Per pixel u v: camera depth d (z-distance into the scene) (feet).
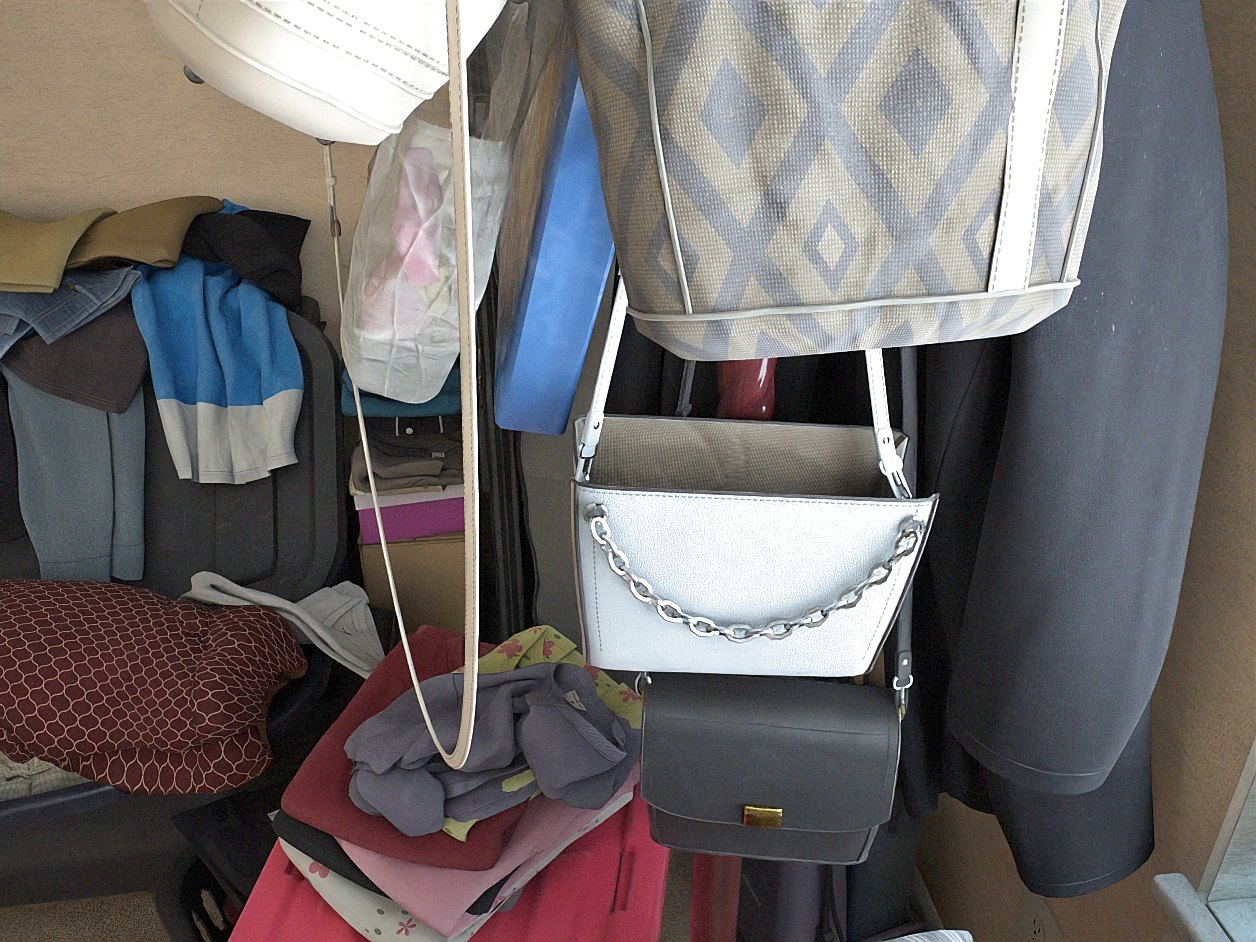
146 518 5.772
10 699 4.467
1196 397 2.289
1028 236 1.627
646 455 2.481
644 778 2.784
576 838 4.152
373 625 5.583
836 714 2.713
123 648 4.586
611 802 4.115
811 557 2.285
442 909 3.676
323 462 5.869
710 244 1.566
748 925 5.000
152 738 4.530
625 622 2.360
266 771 5.202
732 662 2.437
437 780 3.904
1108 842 2.992
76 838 5.011
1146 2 1.951
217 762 4.610
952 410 2.350
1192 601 3.084
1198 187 2.138
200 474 5.692
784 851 2.875
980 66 1.531
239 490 5.801
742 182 1.550
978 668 2.557
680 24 1.486
